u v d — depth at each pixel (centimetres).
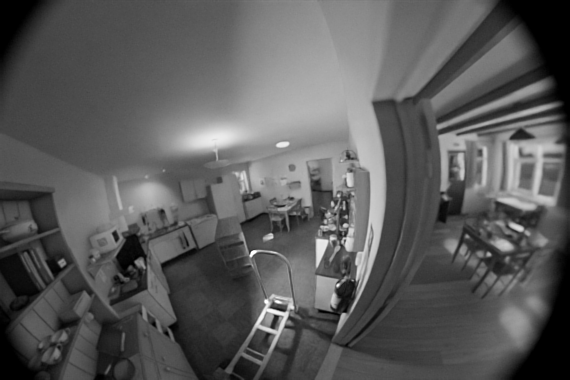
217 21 13.9
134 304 41.5
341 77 57.2
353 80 33.3
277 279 182.0
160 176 261.8
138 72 17.5
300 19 16.9
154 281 95.2
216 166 165.5
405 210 24.5
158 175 256.4
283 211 351.3
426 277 59.4
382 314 28.8
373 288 33.7
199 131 122.0
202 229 317.3
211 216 350.6
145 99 36.6
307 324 88.7
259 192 540.0
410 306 44.7
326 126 184.2
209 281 180.4
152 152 118.5
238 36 24.4
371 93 20.4
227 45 28.2
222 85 59.2
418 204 21.4
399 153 23.4
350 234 110.8
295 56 41.6
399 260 26.5
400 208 26.1
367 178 57.5
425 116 13.5
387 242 30.0
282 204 400.2
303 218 435.0
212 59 34.4
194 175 357.8
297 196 443.5
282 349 60.1
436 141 13.1
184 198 301.8
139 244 108.0
